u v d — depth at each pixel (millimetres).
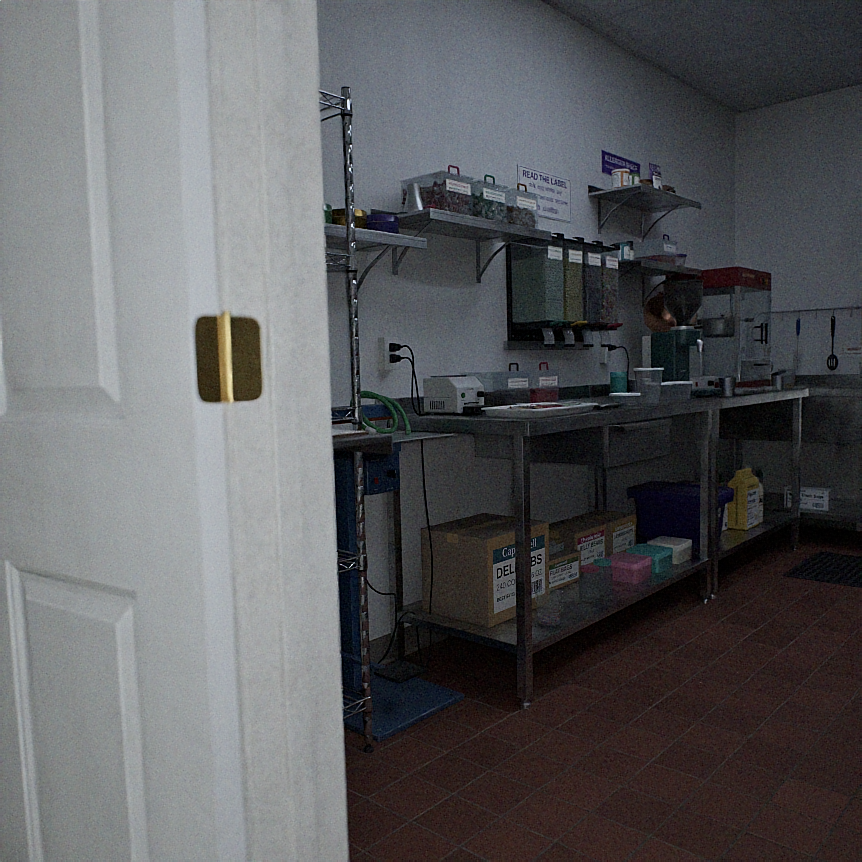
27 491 958
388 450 1263
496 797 1912
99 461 863
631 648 2888
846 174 4587
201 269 764
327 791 917
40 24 860
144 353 799
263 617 839
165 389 785
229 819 812
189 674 803
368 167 2668
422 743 2200
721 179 4871
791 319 4868
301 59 847
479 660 2813
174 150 746
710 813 1815
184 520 785
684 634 3019
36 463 940
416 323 2875
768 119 4860
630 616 3253
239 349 803
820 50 3995
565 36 3525
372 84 2667
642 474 4235
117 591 872
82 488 887
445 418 2511
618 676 2633
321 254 879
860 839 1695
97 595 905
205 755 800
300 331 861
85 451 877
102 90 818
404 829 1788
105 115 819
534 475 3475
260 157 807
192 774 816
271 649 849
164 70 745
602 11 3505
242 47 792
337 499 2491
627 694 2487
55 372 900
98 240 837
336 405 2604
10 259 937
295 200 849
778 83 4469
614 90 3863
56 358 897
